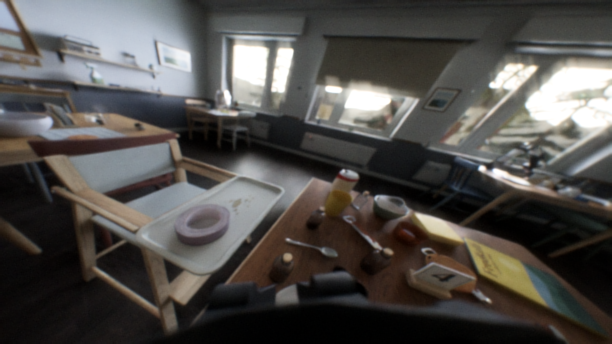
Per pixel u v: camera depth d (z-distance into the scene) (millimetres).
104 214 369
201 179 1635
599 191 1698
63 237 859
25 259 737
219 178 645
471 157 1988
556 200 1241
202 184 1554
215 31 2588
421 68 1814
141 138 663
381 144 2371
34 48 1508
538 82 1638
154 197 664
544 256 1413
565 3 1311
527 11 1409
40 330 552
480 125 1955
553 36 1353
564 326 312
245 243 1017
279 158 2650
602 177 1648
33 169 953
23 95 1018
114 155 500
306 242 397
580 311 338
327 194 642
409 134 2172
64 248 809
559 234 1415
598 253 1606
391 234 480
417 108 2015
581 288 1142
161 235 356
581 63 1494
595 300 1065
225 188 572
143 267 790
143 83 2328
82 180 449
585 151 1710
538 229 1775
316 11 2002
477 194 1606
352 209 571
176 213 421
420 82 1869
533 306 340
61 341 538
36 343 526
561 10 1343
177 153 690
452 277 303
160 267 455
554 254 1394
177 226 342
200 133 3259
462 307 56
